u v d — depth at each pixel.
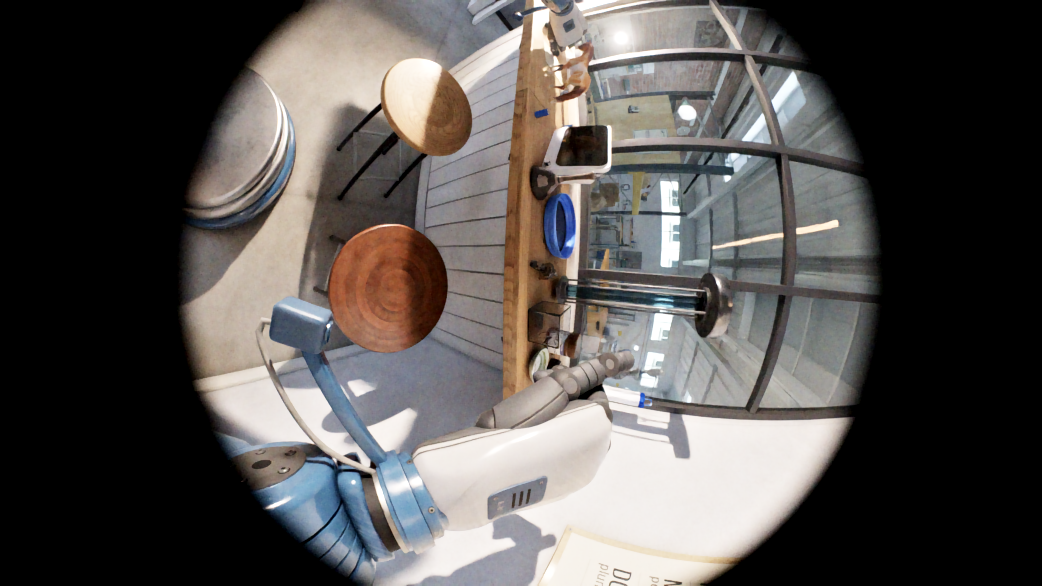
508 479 0.076
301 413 0.302
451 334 0.977
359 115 0.649
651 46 1.642
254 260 0.362
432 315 0.508
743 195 2.464
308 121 0.440
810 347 0.950
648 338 6.520
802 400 0.752
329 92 0.466
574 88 0.388
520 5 1.096
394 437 0.373
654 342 6.402
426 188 1.033
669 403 0.511
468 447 0.084
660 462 0.318
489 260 0.807
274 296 0.447
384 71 0.659
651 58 0.432
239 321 0.296
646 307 0.403
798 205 1.122
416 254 0.453
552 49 0.399
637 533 0.160
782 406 1.011
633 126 1.529
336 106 0.527
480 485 0.067
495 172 0.771
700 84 1.996
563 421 0.107
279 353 0.444
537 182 0.378
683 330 5.843
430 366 0.784
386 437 0.363
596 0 0.424
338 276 0.286
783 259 0.322
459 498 0.061
